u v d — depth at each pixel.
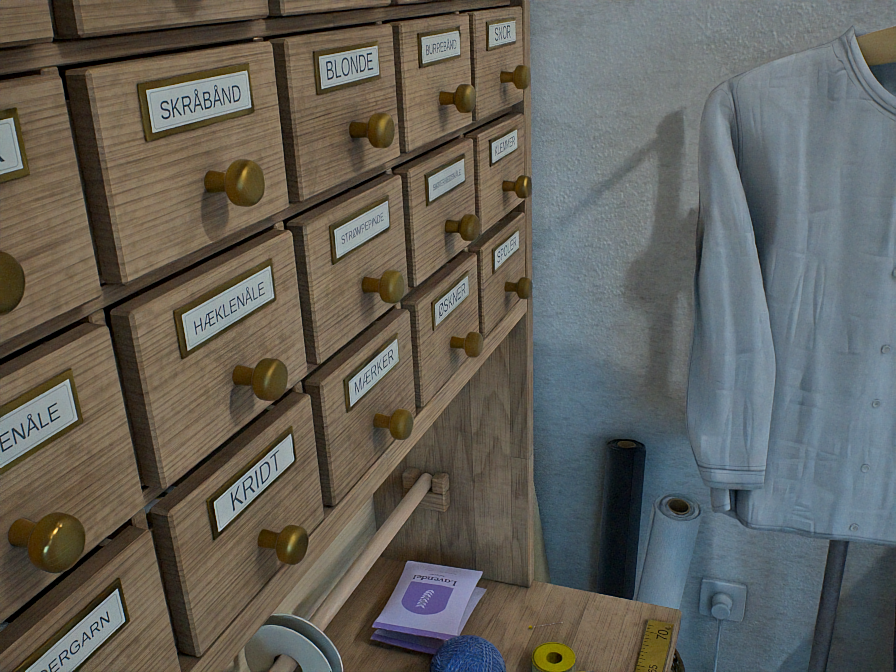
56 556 0.269
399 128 0.535
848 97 0.884
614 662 0.835
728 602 1.608
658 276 1.454
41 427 0.285
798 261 0.961
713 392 1.048
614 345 1.528
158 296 0.339
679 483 1.580
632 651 0.848
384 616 0.865
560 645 0.836
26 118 0.268
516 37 0.714
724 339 1.018
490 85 0.667
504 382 0.861
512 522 0.920
